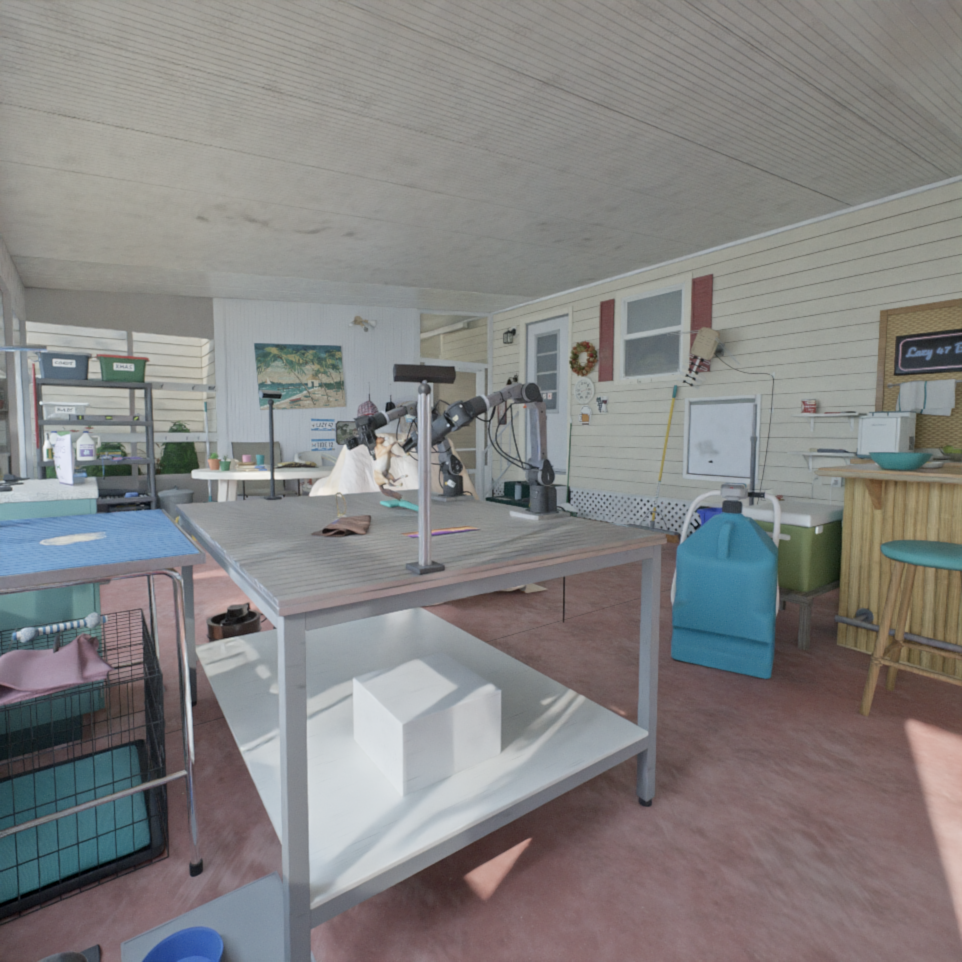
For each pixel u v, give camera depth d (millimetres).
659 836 1436
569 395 6899
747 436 5084
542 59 2159
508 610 3257
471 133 2705
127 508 5173
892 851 1387
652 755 1544
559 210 3909
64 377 4871
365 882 1026
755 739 1893
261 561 1164
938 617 2401
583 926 1173
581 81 2328
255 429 6211
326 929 1163
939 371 3863
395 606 1030
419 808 1210
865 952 1117
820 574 2786
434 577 1071
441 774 1308
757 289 4954
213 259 4506
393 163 2977
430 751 1286
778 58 2259
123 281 4975
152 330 5556
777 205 4133
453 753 1326
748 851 1385
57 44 1885
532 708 1652
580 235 4551
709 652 2462
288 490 6474
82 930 1158
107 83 2116
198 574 4048
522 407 7651
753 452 4501
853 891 1265
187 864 1336
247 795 1591
